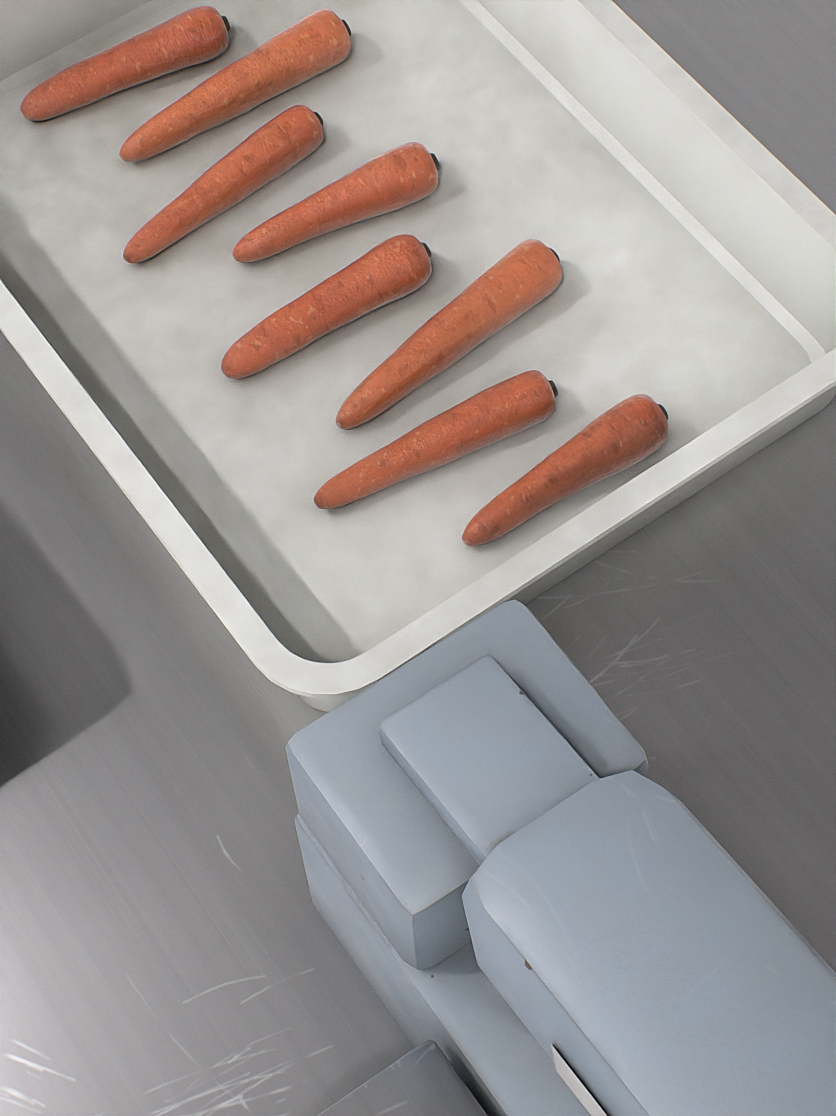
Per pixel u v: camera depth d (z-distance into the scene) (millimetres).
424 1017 595
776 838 682
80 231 807
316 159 821
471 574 728
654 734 701
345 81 840
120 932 674
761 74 839
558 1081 574
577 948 507
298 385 769
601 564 733
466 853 555
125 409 767
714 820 686
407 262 772
